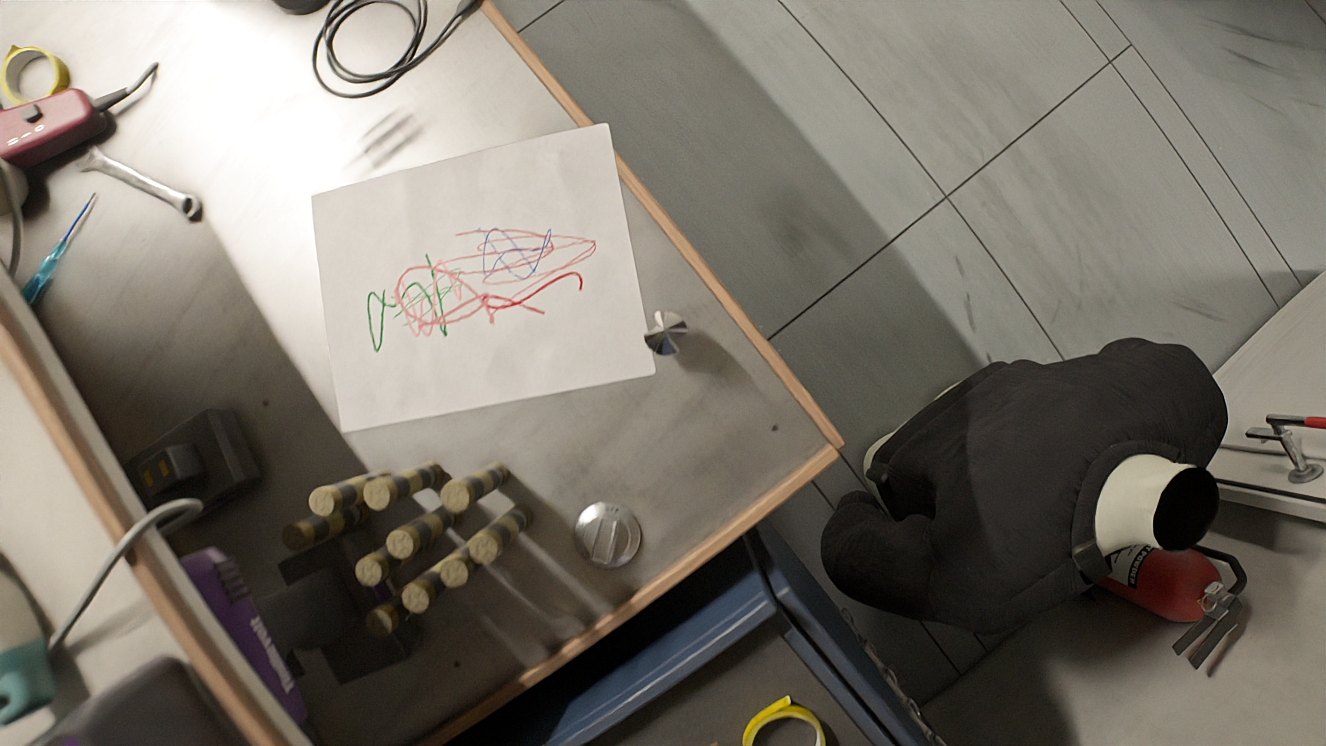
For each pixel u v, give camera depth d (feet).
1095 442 2.546
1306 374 3.923
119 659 1.156
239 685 1.137
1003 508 2.649
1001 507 2.659
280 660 1.387
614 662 2.203
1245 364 4.598
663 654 1.966
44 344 1.210
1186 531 2.105
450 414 2.082
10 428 1.173
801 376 5.018
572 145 2.098
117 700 0.975
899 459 3.770
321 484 2.081
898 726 1.917
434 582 1.730
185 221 2.114
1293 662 2.920
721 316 2.081
